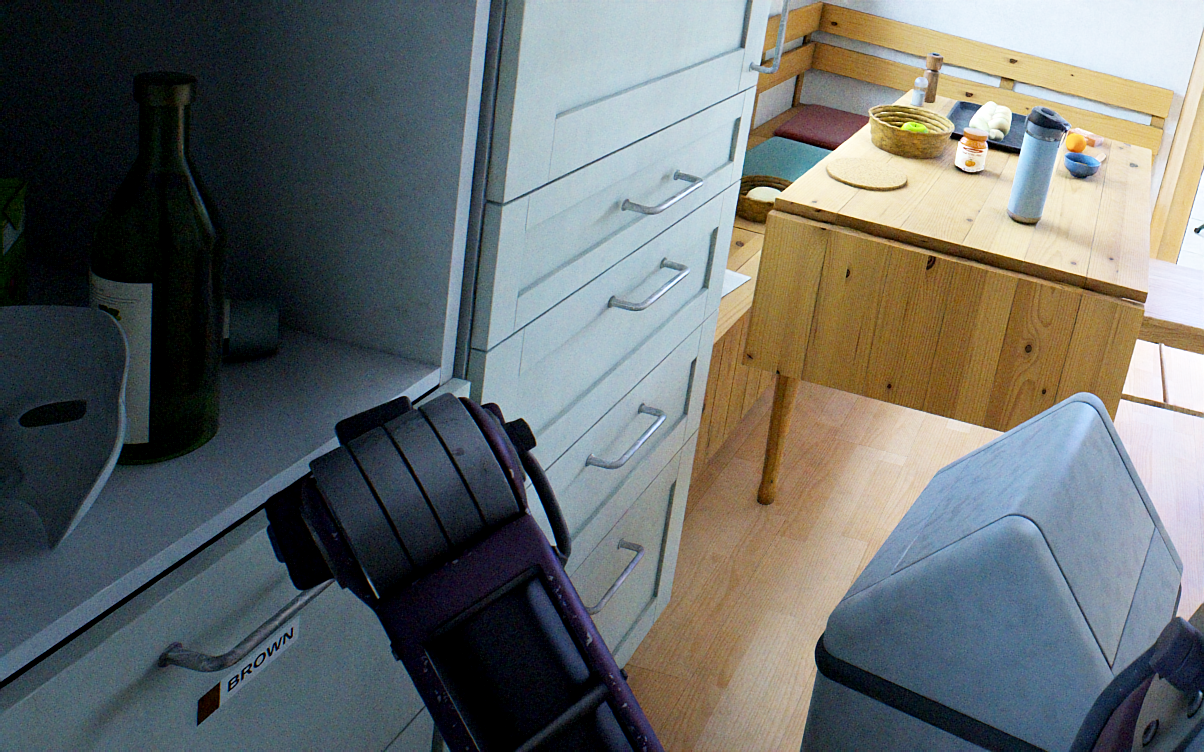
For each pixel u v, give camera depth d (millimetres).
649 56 1147
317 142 877
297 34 856
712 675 1704
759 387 2385
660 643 1741
